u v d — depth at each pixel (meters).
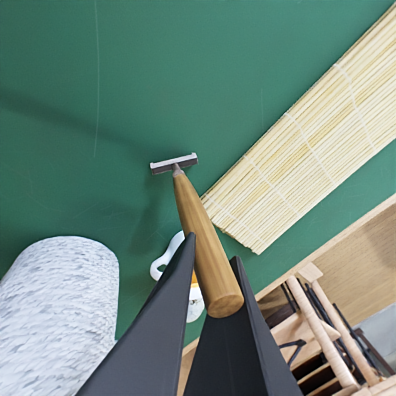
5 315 0.143
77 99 0.155
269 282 0.338
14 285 0.164
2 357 0.124
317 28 0.170
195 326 0.352
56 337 0.137
